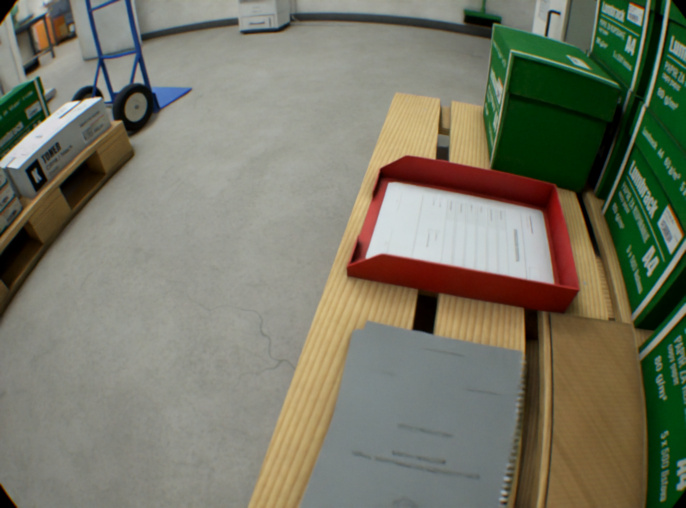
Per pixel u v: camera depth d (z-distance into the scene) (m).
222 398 0.568
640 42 0.428
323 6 2.273
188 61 1.856
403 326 0.497
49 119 0.875
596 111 0.548
